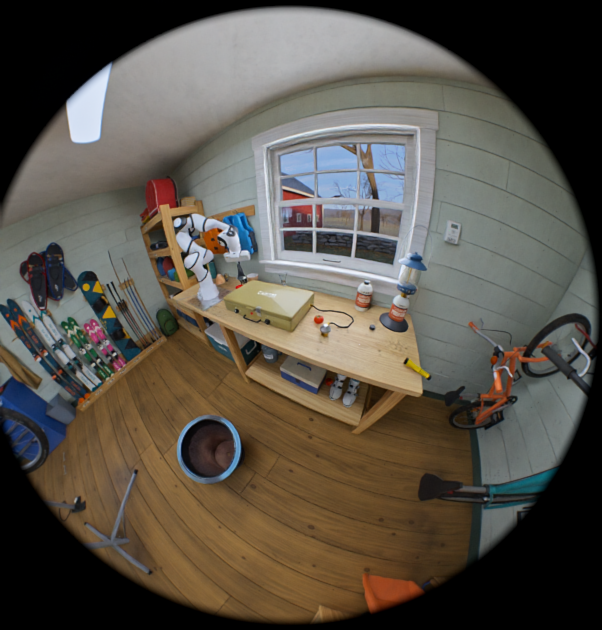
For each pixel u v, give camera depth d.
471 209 0.379
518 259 0.289
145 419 0.996
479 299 0.558
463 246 0.506
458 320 0.705
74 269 0.754
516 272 0.323
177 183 1.262
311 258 1.135
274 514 0.527
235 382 1.498
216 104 0.398
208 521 0.419
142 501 0.372
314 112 0.459
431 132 0.265
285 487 0.699
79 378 0.832
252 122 0.610
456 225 0.462
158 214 0.973
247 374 1.362
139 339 1.727
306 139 0.621
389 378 0.529
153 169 0.925
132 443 0.749
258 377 1.334
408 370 0.542
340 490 0.646
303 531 0.419
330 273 1.062
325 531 0.406
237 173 0.930
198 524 0.381
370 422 0.799
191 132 0.611
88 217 0.718
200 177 1.087
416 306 0.854
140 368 1.541
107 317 1.244
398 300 0.723
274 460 0.876
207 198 1.207
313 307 1.003
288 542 0.354
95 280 1.031
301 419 1.166
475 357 0.699
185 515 0.411
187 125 0.511
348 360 0.632
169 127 0.451
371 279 0.898
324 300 1.074
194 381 1.477
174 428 1.006
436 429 0.827
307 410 1.234
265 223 1.082
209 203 1.233
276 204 1.009
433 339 0.878
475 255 0.479
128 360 1.542
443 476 0.481
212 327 1.741
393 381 0.514
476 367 0.715
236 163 0.876
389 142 0.458
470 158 0.232
